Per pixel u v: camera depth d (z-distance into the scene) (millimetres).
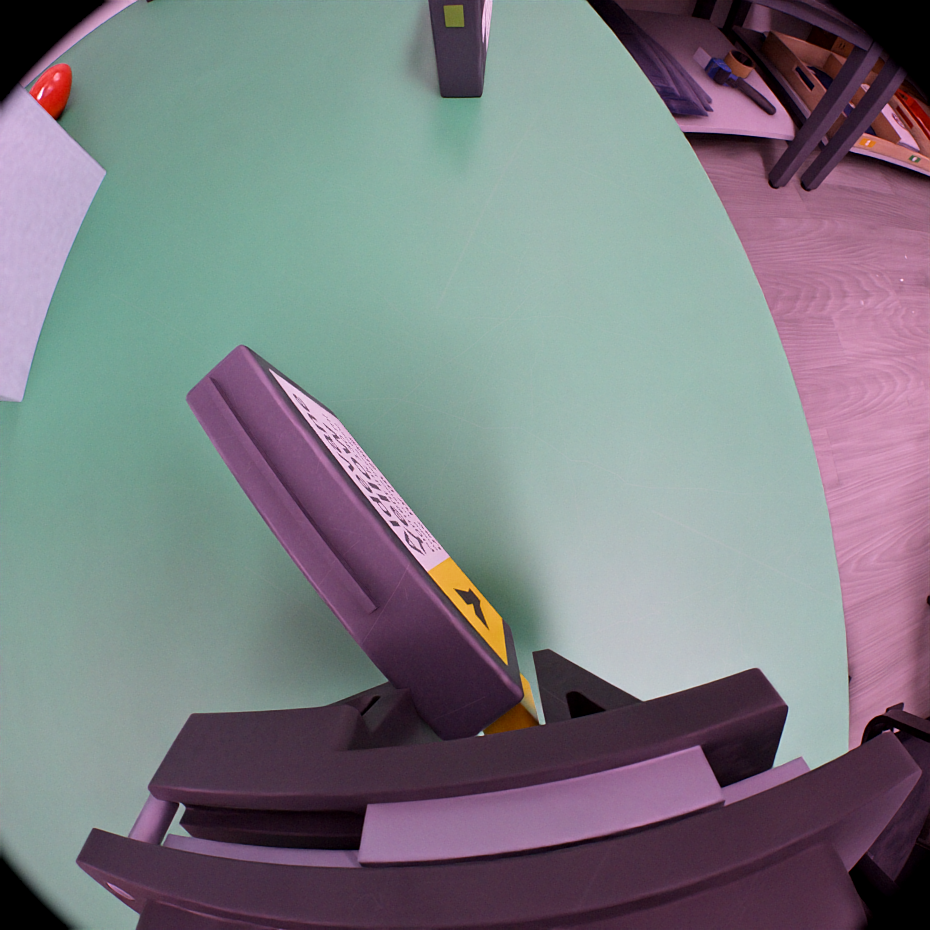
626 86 181
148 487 170
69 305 184
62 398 178
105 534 169
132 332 178
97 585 166
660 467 161
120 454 172
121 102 205
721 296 166
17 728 161
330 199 180
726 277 167
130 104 203
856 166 1034
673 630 154
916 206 1010
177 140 192
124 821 154
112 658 163
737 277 167
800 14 397
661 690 152
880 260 993
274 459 97
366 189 179
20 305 164
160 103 199
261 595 163
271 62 196
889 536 914
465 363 168
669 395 163
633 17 905
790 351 978
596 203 173
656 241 170
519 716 100
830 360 970
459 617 94
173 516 168
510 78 184
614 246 171
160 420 172
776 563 154
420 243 175
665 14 907
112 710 160
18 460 176
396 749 52
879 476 932
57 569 168
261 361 106
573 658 155
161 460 171
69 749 159
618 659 154
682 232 170
